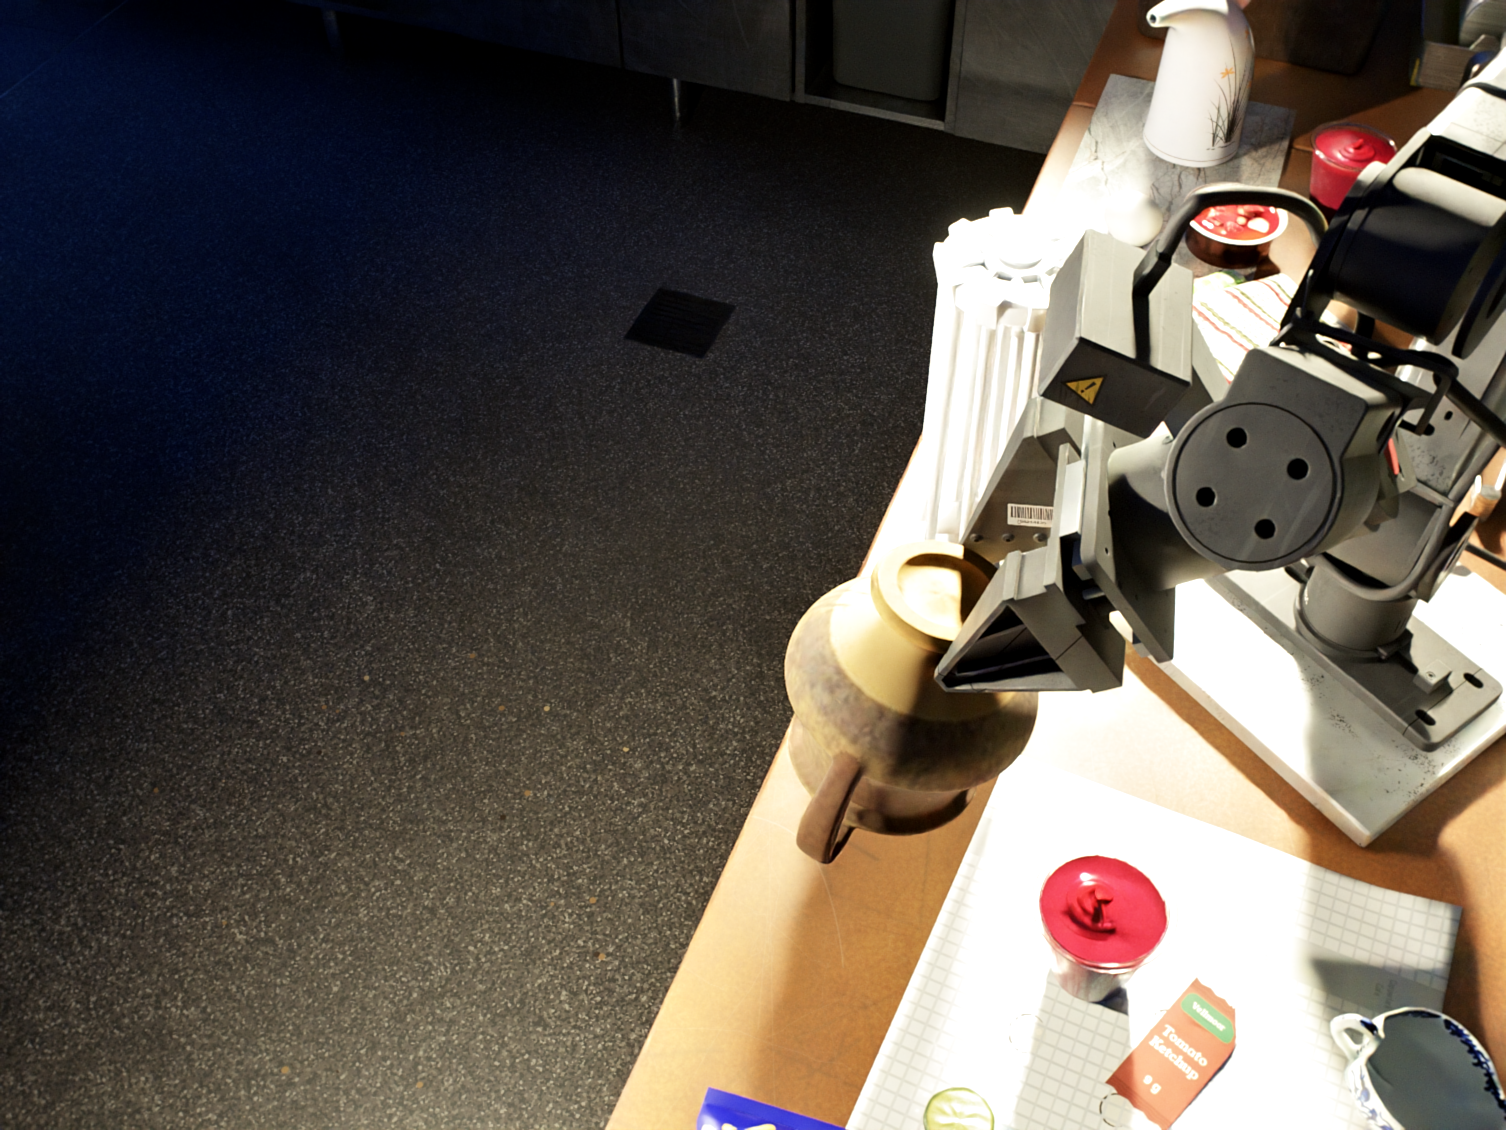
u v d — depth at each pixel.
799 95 2.703
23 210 2.771
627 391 2.409
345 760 1.943
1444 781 0.872
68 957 1.760
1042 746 0.897
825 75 2.740
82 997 1.726
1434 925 0.806
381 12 2.925
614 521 2.219
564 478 2.280
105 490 2.277
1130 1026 0.779
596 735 1.965
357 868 1.837
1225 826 0.859
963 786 0.680
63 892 1.818
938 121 2.636
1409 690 0.887
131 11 3.267
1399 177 0.522
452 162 2.848
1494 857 0.842
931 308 2.538
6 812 1.895
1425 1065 0.742
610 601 2.117
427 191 2.786
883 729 0.666
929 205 2.735
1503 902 0.823
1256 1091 0.755
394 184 2.803
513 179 2.808
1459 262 0.505
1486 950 0.804
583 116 2.948
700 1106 0.755
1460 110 0.549
